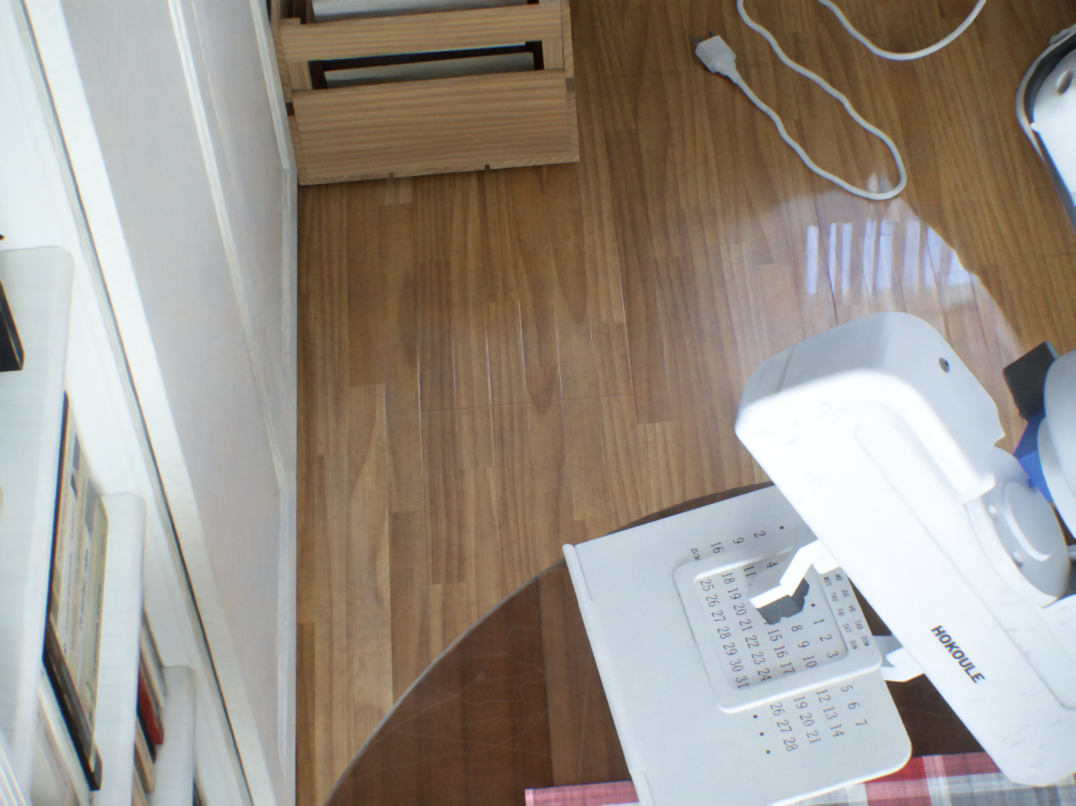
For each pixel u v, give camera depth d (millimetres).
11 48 1282
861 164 2548
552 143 2537
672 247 2490
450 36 2420
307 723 2152
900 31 2674
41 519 1270
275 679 2005
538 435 2344
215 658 1741
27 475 1286
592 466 2315
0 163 1343
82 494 1485
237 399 1916
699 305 2437
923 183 2525
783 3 2715
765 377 929
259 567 1963
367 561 2261
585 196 2544
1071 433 873
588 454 2325
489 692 1254
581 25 2713
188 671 1708
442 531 2277
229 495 1823
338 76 2504
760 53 2665
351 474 2327
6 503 1275
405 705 1253
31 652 1218
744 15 2697
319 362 2420
